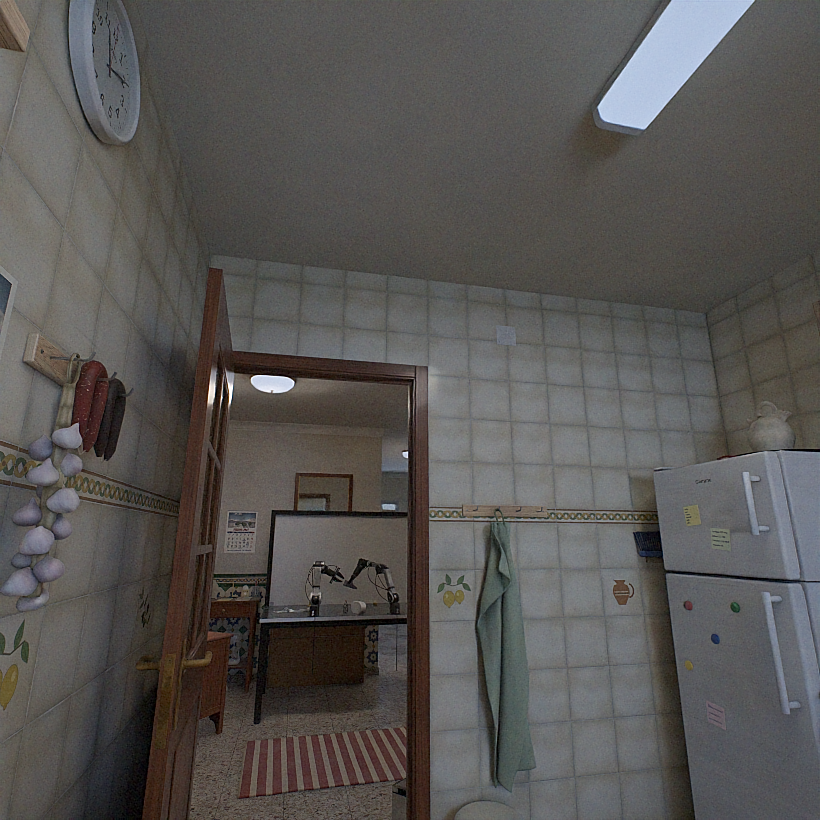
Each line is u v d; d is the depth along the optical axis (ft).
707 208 6.239
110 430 3.475
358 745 10.782
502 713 6.280
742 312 8.296
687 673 6.298
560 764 6.571
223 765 9.872
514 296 8.259
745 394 8.146
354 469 18.124
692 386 8.600
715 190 5.919
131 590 4.625
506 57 4.302
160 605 5.689
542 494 7.479
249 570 16.512
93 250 3.381
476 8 3.908
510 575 6.696
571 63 4.354
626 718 6.913
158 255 4.819
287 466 17.627
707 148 5.288
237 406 15.545
